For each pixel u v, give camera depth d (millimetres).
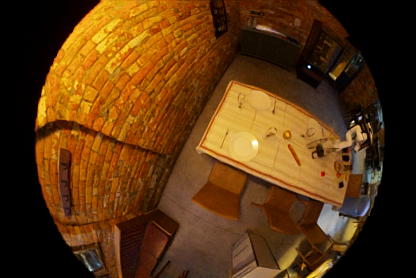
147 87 730
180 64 928
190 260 1144
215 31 1044
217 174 1142
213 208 733
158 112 996
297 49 1134
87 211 353
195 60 1095
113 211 741
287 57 1517
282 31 1142
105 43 194
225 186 1100
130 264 606
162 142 1252
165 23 447
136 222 906
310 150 735
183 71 1033
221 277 883
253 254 649
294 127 830
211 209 718
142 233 1014
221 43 1388
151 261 824
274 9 647
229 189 1081
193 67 1158
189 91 1335
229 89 1058
